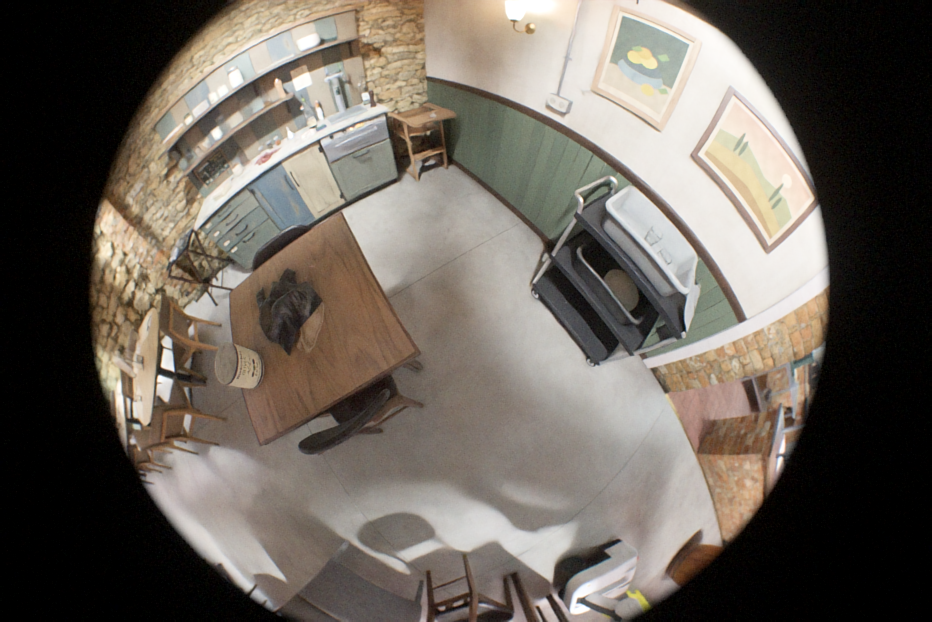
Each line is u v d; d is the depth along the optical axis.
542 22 0.553
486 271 1.726
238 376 0.460
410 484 1.045
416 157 1.988
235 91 0.543
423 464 1.116
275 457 0.992
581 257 1.037
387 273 1.704
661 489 0.832
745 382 1.089
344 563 0.618
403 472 1.082
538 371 1.396
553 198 1.502
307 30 0.581
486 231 1.905
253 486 0.800
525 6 0.454
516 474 1.085
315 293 0.733
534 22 0.581
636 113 0.607
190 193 0.876
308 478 0.969
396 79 1.533
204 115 0.488
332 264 0.793
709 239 0.613
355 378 0.614
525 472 1.088
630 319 0.894
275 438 0.492
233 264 1.740
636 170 0.831
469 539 0.847
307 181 1.489
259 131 1.064
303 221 1.761
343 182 1.745
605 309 1.062
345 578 0.383
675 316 0.673
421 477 1.073
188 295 1.349
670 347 1.093
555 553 0.723
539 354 1.448
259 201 1.281
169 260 0.853
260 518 0.643
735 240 0.462
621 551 0.496
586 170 1.115
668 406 1.193
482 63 1.104
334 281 0.760
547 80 0.879
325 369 0.619
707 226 0.597
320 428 1.164
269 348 0.631
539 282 1.523
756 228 0.314
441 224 1.931
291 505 0.816
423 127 1.784
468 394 1.331
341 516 0.861
